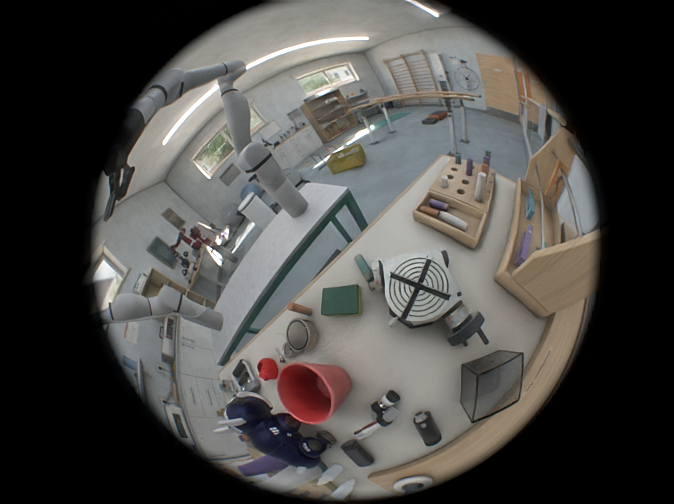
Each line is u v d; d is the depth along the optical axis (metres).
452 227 0.231
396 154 1.902
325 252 1.455
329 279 0.334
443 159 0.376
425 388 0.135
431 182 0.349
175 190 2.073
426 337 0.186
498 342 0.112
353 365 0.209
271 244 0.542
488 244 0.202
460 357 0.138
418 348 0.182
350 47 1.665
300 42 0.827
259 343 0.316
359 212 0.604
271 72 1.670
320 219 0.485
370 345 0.220
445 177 0.264
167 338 0.472
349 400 0.168
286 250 0.472
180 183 2.115
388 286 0.203
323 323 0.281
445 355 0.154
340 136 3.918
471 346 0.138
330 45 1.317
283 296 1.396
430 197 0.310
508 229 0.184
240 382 0.235
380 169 1.835
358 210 0.595
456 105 2.363
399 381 0.162
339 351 0.234
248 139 0.349
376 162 1.989
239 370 0.262
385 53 1.923
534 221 0.135
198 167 2.332
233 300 0.485
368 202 1.568
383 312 0.244
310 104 3.161
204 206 3.011
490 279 0.173
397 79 2.907
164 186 1.623
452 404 0.092
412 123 2.488
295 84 2.476
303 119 3.413
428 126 2.124
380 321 0.237
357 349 0.224
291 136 3.197
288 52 1.071
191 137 1.622
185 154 1.816
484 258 0.196
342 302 0.264
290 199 0.493
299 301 0.337
